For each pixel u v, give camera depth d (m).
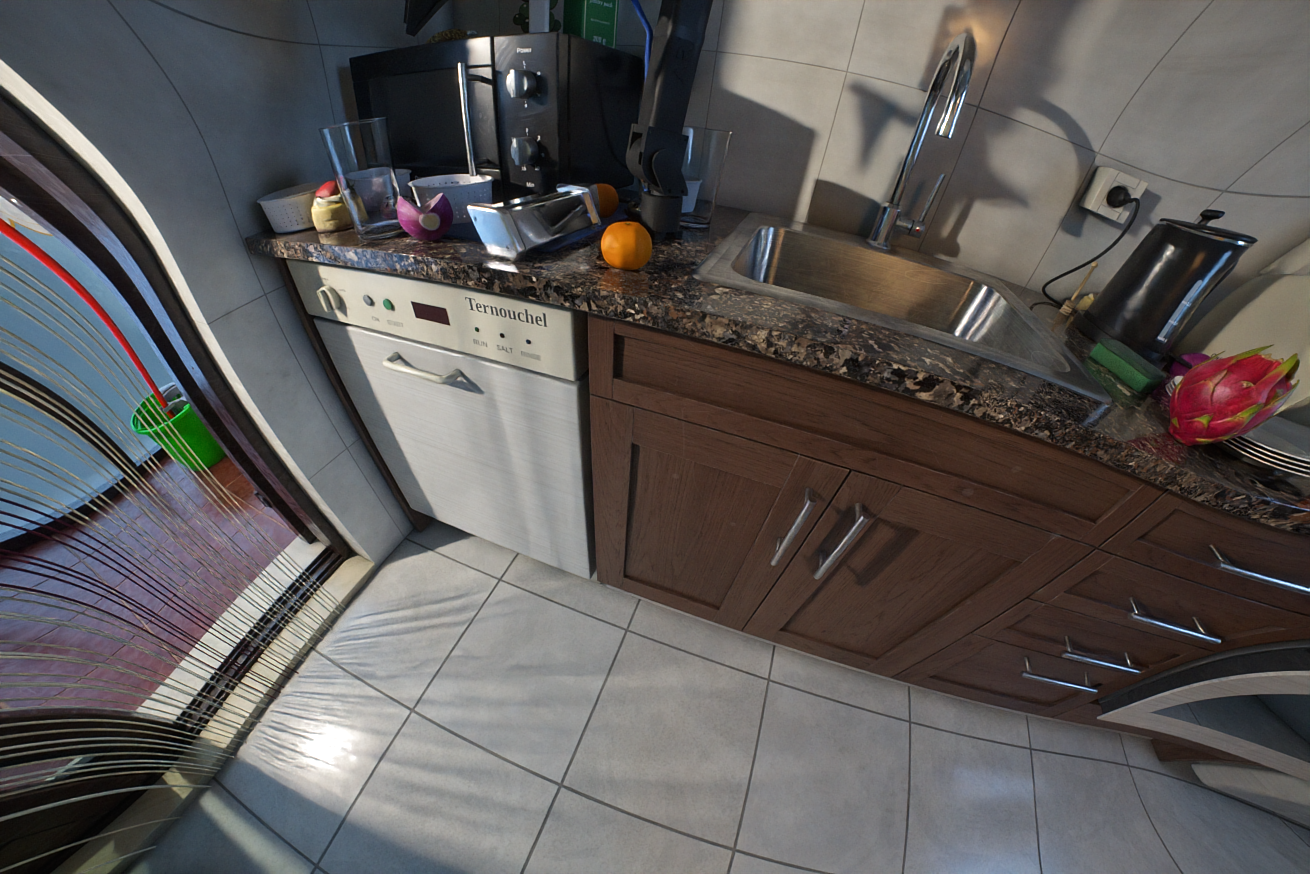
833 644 0.843
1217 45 0.400
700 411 0.519
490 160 0.578
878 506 0.528
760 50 0.605
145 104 0.343
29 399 0.838
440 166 0.606
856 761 0.850
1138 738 0.847
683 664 0.994
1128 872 0.634
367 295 0.568
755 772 0.826
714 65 0.645
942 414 0.410
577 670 0.957
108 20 0.317
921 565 0.588
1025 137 0.547
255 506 1.163
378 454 0.940
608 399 0.559
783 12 0.549
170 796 0.563
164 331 0.533
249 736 0.707
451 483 0.902
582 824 0.724
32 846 0.476
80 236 0.422
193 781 0.589
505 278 0.428
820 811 0.771
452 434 0.760
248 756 0.676
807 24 0.552
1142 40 0.411
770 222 0.735
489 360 0.599
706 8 0.366
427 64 0.488
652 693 0.936
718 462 0.571
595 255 0.481
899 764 0.845
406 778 0.734
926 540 0.550
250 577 0.989
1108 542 0.431
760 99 0.664
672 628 1.061
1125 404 0.380
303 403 0.737
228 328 0.547
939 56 0.517
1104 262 0.617
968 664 0.737
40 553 0.880
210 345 0.553
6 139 0.326
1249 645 0.443
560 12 0.633
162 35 0.341
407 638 0.955
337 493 0.884
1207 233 0.380
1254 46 0.396
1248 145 0.438
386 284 0.542
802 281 0.768
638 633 1.044
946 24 0.479
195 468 1.208
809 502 0.508
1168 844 0.672
